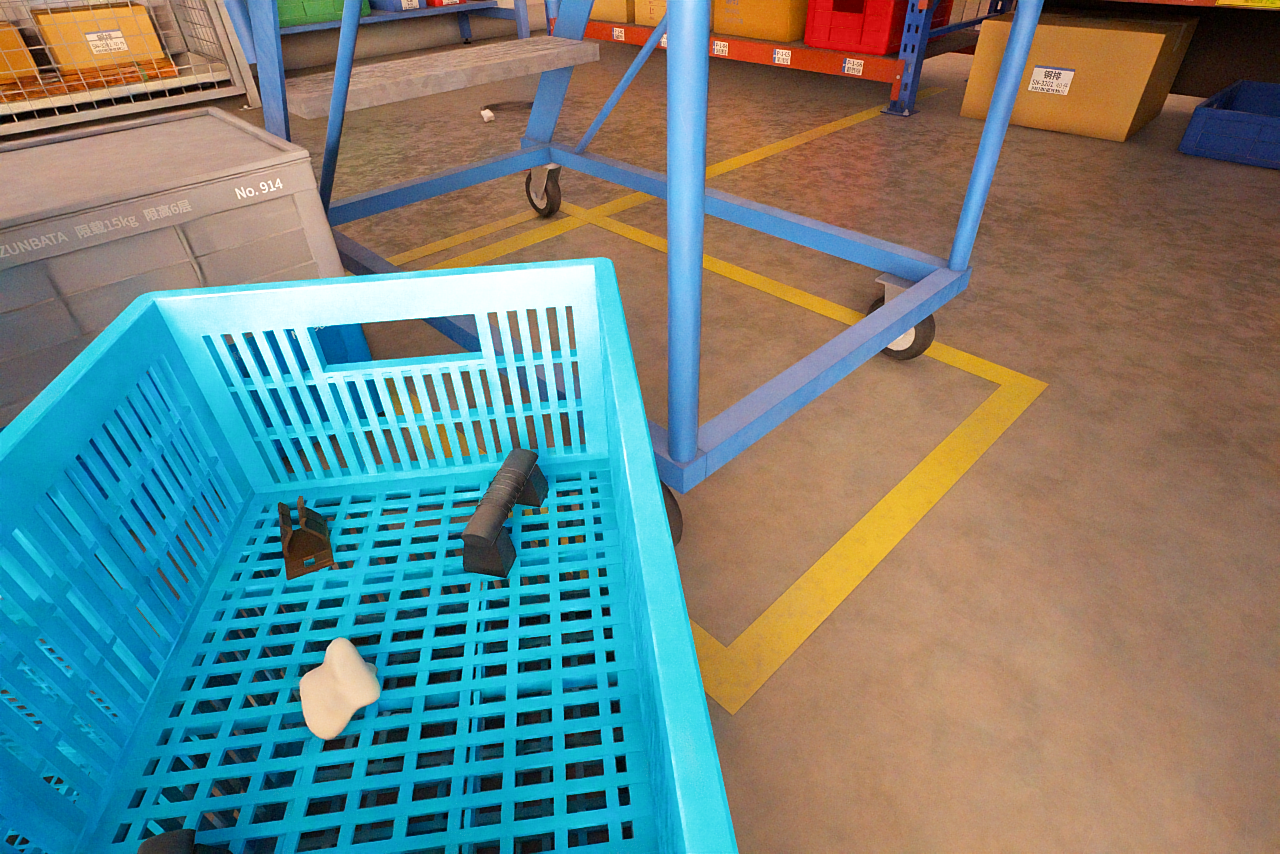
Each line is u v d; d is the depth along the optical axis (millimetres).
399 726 370
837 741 543
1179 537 701
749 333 1050
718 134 1929
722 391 929
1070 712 556
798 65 2220
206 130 802
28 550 395
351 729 368
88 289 626
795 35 2297
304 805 338
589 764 522
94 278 629
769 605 648
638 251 1305
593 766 532
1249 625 617
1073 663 591
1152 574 665
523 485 469
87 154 735
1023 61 706
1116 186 1515
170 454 421
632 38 2674
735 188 1571
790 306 1115
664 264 1256
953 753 533
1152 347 988
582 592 641
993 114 741
